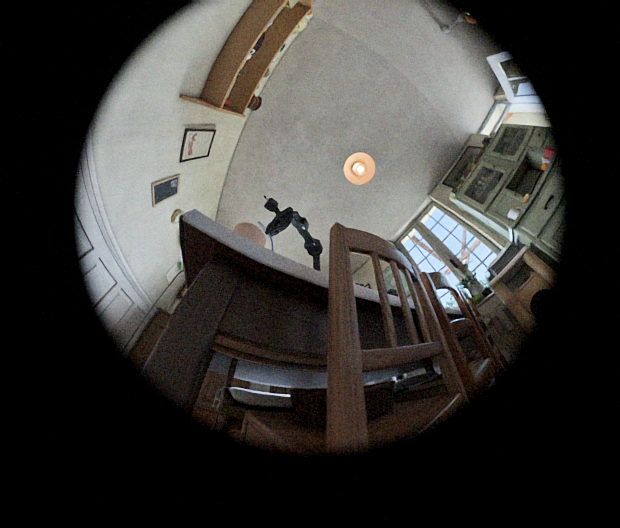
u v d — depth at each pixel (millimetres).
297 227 692
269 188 1962
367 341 268
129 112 291
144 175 565
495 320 549
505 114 994
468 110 1321
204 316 149
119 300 448
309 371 490
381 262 2312
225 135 1301
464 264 1143
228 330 162
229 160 1713
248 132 1592
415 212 2164
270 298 253
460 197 1213
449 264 1364
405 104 1417
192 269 276
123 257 515
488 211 867
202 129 900
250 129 1576
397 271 319
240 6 348
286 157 1768
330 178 1908
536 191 422
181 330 113
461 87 1174
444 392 155
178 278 1481
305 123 1573
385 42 1033
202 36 357
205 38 382
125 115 278
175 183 909
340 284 209
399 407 151
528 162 618
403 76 1240
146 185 611
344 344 133
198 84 595
